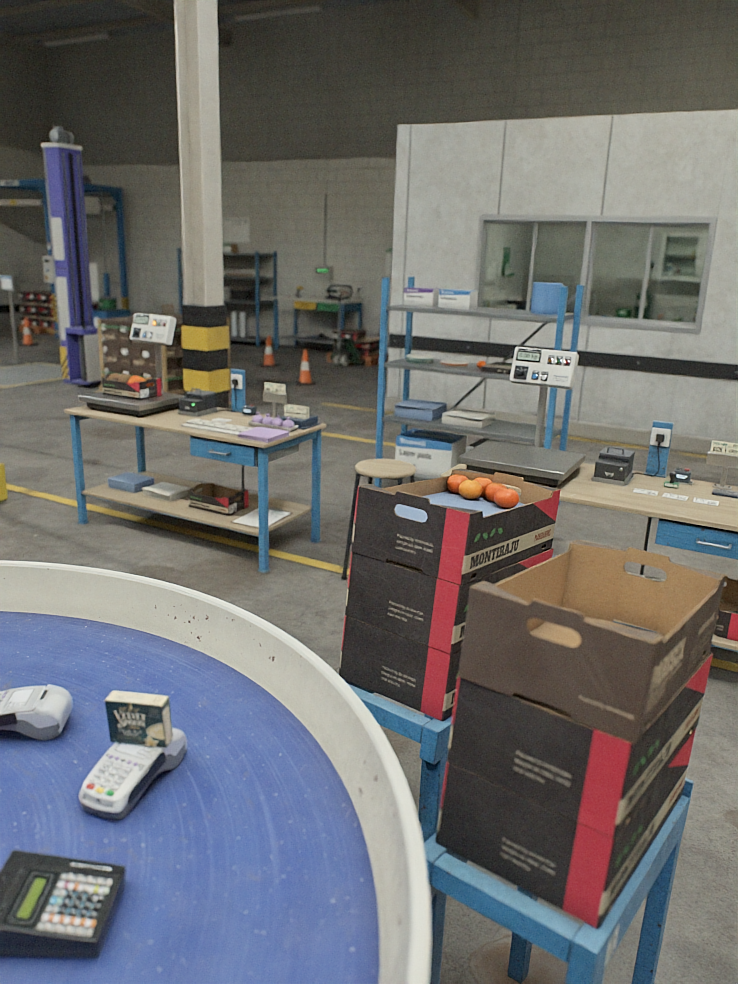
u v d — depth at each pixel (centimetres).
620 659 113.7
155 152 1458.2
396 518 174.0
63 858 116.0
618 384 746.6
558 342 493.5
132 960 105.3
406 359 565.0
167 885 117.9
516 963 191.7
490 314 510.5
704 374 705.3
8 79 1463.1
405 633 175.9
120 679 173.0
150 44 1404.4
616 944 126.7
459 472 215.3
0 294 1525.1
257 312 1365.0
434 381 838.3
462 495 205.2
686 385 717.5
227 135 1374.4
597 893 119.7
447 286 804.7
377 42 1204.6
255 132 1346.1
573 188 722.2
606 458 360.4
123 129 1480.7
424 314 824.6
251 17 1108.6
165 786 139.4
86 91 1500.7
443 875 131.0
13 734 152.6
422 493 203.8
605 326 738.6
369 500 177.8
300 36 1262.8
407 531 172.6
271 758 148.0
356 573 182.5
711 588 148.4
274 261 1385.3
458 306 537.3
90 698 165.4
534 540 195.1
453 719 132.2
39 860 114.9
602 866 118.8
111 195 1464.4
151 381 471.0
